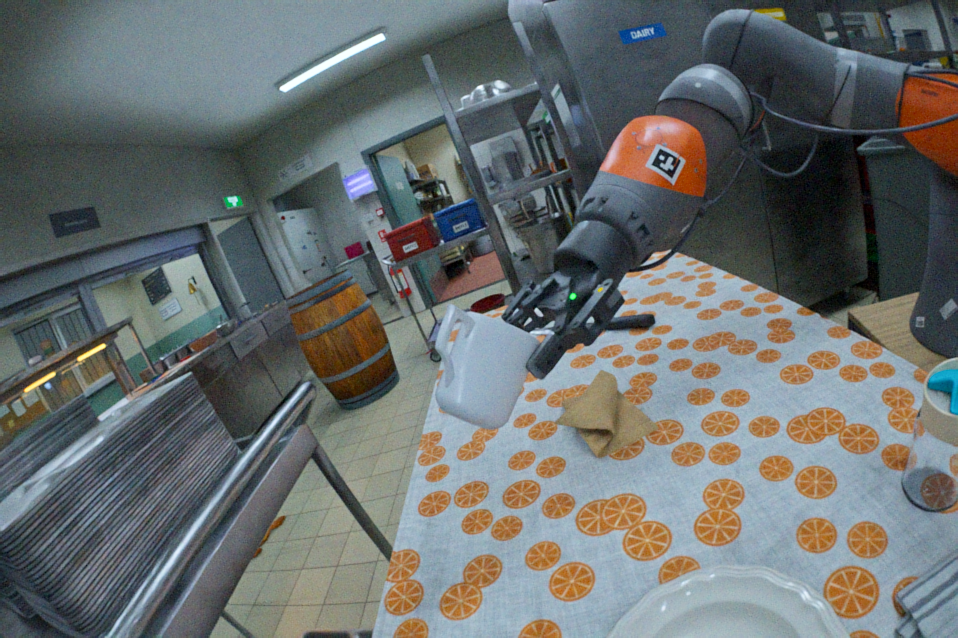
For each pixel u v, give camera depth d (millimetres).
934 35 2875
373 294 8210
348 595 1243
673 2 1134
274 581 1398
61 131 1683
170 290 4987
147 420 375
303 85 3559
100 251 2229
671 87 463
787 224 1416
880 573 173
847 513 236
